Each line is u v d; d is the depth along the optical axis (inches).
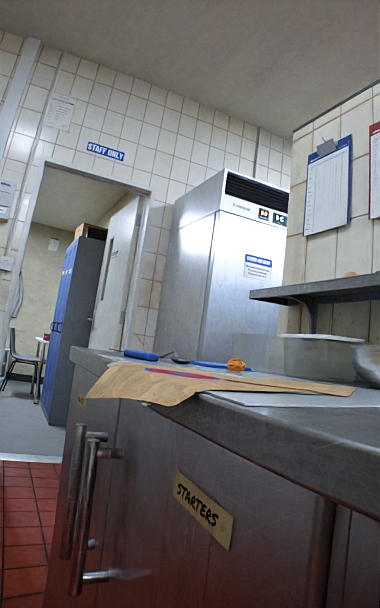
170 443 18.63
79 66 118.78
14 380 226.92
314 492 9.41
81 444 26.42
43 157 109.74
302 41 103.38
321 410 14.30
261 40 105.20
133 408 24.08
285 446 10.67
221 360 90.68
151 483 19.55
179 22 101.77
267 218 103.09
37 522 64.67
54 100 113.43
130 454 22.98
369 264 46.24
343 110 56.14
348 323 47.04
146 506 19.49
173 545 16.19
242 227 98.90
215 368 37.84
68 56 117.41
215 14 97.76
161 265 122.83
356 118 53.35
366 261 46.75
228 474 13.98
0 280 99.64
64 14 101.09
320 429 10.14
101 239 160.75
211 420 14.37
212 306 91.69
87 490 22.42
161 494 18.29
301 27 98.44
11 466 89.29
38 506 71.11
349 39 99.81
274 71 117.33
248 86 126.19
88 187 177.00
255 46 107.83
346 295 47.68
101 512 25.74
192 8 96.47
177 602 14.83
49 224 248.60
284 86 123.76
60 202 202.41
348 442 8.93
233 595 11.99
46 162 111.22
